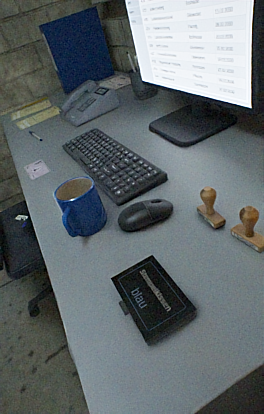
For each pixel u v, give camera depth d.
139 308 0.395
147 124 0.934
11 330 1.368
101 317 0.420
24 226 1.173
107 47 1.654
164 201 0.552
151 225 0.546
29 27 1.509
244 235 0.449
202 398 0.312
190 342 0.359
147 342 0.365
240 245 0.455
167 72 0.815
